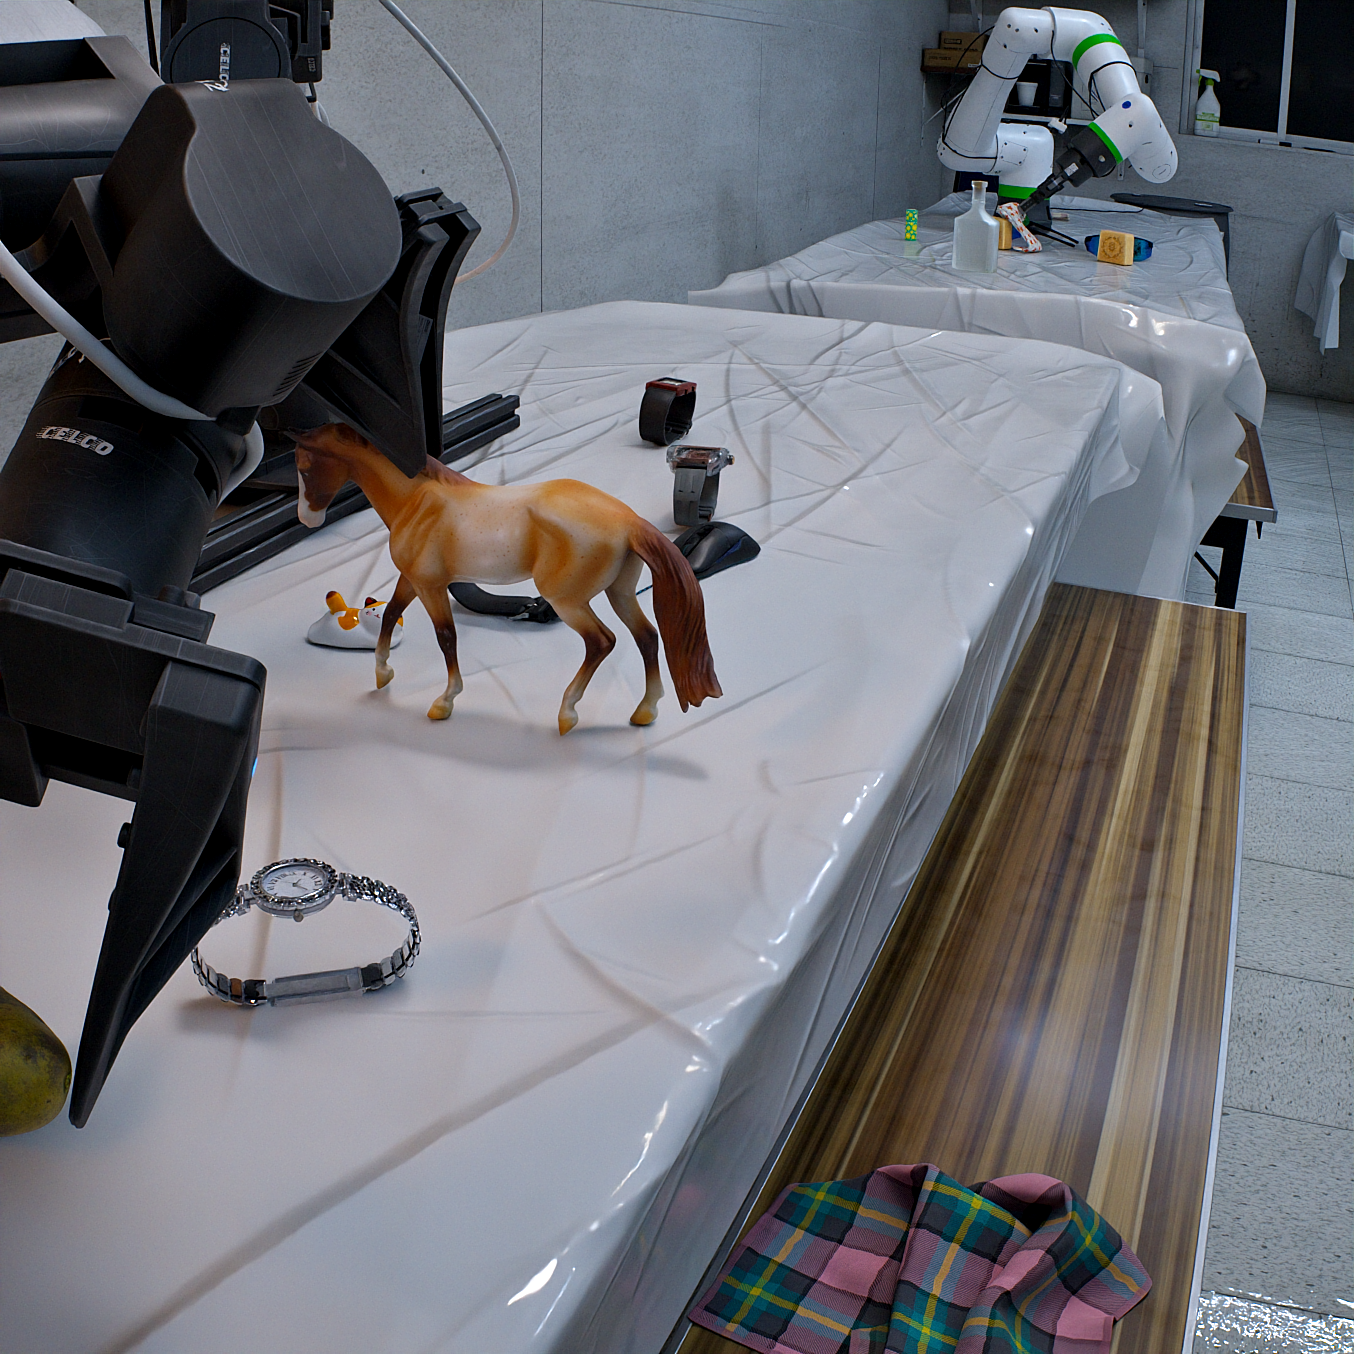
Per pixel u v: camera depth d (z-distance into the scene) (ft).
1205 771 4.486
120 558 1.049
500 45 7.597
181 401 1.079
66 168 1.144
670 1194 1.533
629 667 2.647
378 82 6.613
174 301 0.998
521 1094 1.510
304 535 3.298
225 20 1.838
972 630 2.741
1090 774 4.460
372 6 6.423
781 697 2.525
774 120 12.002
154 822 0.978
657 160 9.870
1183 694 5.053
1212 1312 4.121
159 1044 1.590
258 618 2.846
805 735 2.358
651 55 9.453
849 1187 2.688
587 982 1.722
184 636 0.965
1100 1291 2.460
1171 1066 3.107
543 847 2.039
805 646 2.754
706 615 2.905
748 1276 2.525
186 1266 1.272
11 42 1.182
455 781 2.225
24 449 1.080
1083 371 5.347
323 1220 1.331
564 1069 1.546
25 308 1.167
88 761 1.159
